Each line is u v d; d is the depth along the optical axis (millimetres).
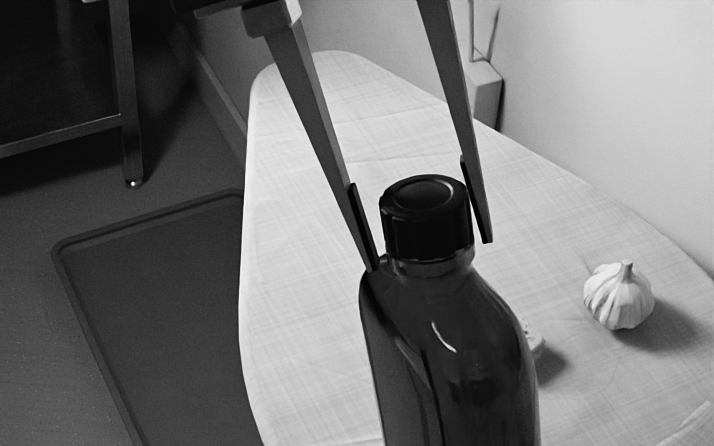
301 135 1105
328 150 423
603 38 1133
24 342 2062
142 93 2572
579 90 1200
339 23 1751
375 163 1081
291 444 859
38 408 1961
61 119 2191
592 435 874
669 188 1101
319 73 1174
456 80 409
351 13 1698
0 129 2165
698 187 1058
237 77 2315
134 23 2760
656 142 1100
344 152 1090
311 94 417
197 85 2554
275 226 1019
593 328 950
